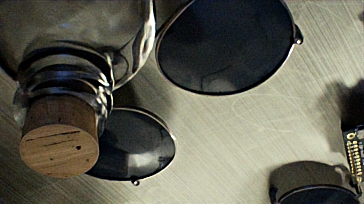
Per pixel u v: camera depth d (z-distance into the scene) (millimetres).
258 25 218
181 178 292
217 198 305
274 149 282
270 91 256
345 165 294
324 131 276
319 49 242
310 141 280
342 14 230
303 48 241
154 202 304
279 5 215
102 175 274
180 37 218
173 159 263
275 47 226
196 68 227
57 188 291
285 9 217
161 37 217
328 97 261
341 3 226
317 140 280
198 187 298
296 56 244
